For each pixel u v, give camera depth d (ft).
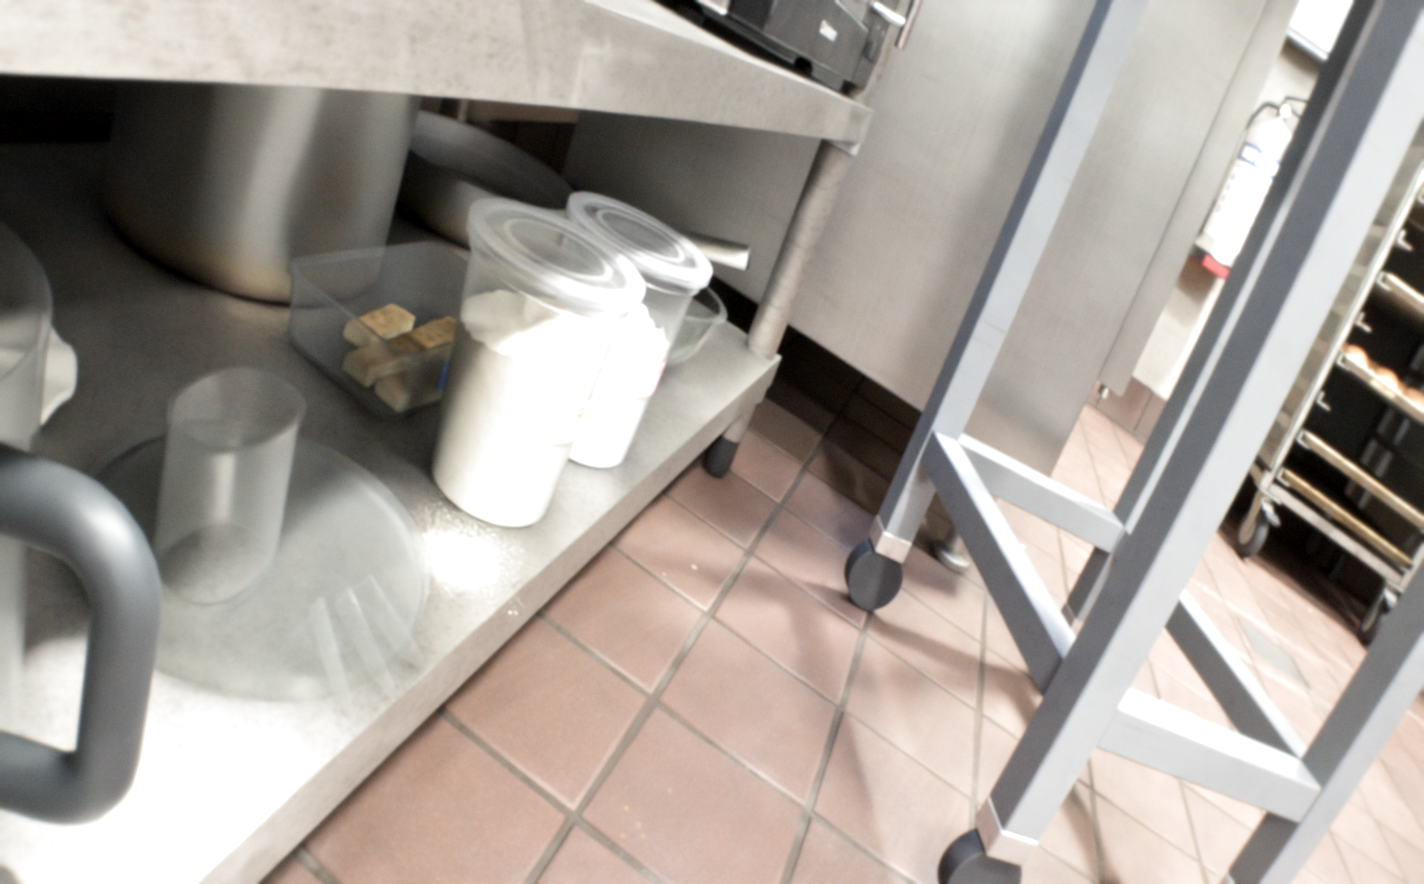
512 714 2.246
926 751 3.003
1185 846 3.282
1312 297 1.806
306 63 0.679
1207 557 7.220
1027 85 3.699
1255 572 7.729
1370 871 3.891
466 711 2.176
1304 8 8.327
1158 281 3.788
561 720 2.315
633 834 2.126
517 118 5.076
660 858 2.105
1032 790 2.210
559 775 2.161
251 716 1.227
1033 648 2.367
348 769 1.317
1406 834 4.488
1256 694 2.735
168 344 1.814
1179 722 2.256
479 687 2.263
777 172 4.097
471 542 1.814
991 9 3.677
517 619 1.837
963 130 3.817
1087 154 3.683
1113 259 3.738
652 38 1.287
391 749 1.455
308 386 1.960
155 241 2.021
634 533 3.231
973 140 3.813
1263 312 1.864
